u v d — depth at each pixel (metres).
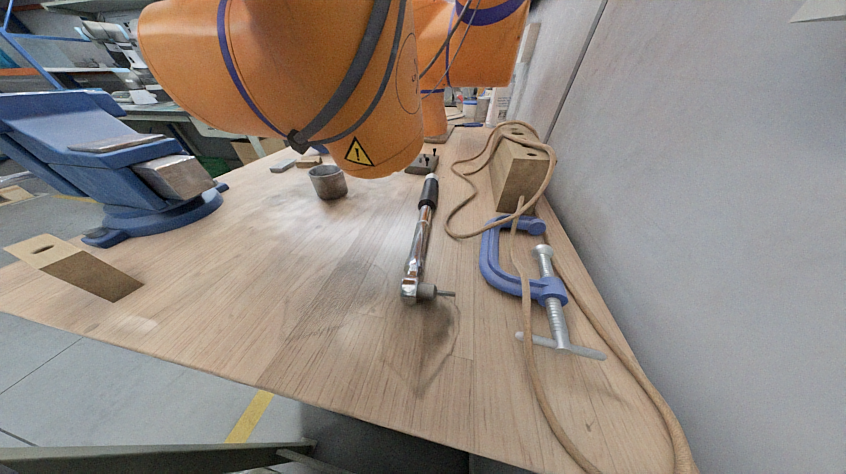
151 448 0.290
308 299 0.200
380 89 0.114
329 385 0.145
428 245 0.258
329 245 0.261
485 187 0.383
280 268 0.232
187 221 0.300
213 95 0.159
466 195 0.360
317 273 0.225
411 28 0.121
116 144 0.227
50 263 0.164
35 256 0.171
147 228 0.276
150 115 1.494
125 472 0.255
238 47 0.127
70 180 0.257
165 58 0.154
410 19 0.117
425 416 0.131
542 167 0.256
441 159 0.506
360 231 0.283
